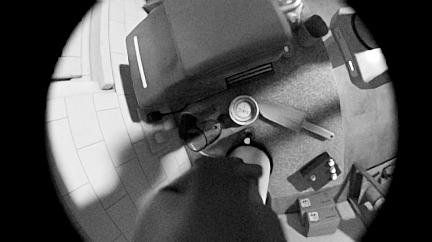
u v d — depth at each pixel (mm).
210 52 139
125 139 303
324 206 1033
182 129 448
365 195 837
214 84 281
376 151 893
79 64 212
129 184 280
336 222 825
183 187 67
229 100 431
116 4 272
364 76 262
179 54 153
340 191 1145
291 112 367
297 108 367
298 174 413
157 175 375
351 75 320
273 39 117
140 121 360
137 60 211
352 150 1018
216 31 130
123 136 299
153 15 177
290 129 389
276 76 365
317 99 339
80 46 206
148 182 337
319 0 750
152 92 215
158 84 207
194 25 135
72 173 156
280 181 441
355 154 1011
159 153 407
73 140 173
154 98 220
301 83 345
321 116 346
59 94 150
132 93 350
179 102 329
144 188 318
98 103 243
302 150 391
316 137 366
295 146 396
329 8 742
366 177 773
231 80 380
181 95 253
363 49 237
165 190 60
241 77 356
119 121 296
